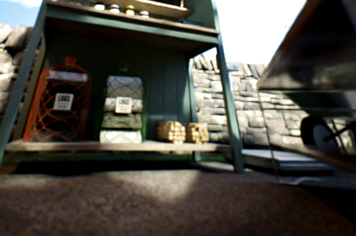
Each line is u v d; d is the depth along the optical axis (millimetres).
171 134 1287
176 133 1297
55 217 566
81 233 487
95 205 659
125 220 561
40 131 1164
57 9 1344
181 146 1215
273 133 2543
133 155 1733
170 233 501
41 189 805
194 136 1350
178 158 1759
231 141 1335
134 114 1331
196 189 872
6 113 1024
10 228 500
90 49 1776
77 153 1760
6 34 2177
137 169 1231
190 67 1985
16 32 2204
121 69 1517
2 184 858
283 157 1304
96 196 742
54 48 1688
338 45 570
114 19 1440
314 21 453
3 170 1113
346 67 751
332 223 591
